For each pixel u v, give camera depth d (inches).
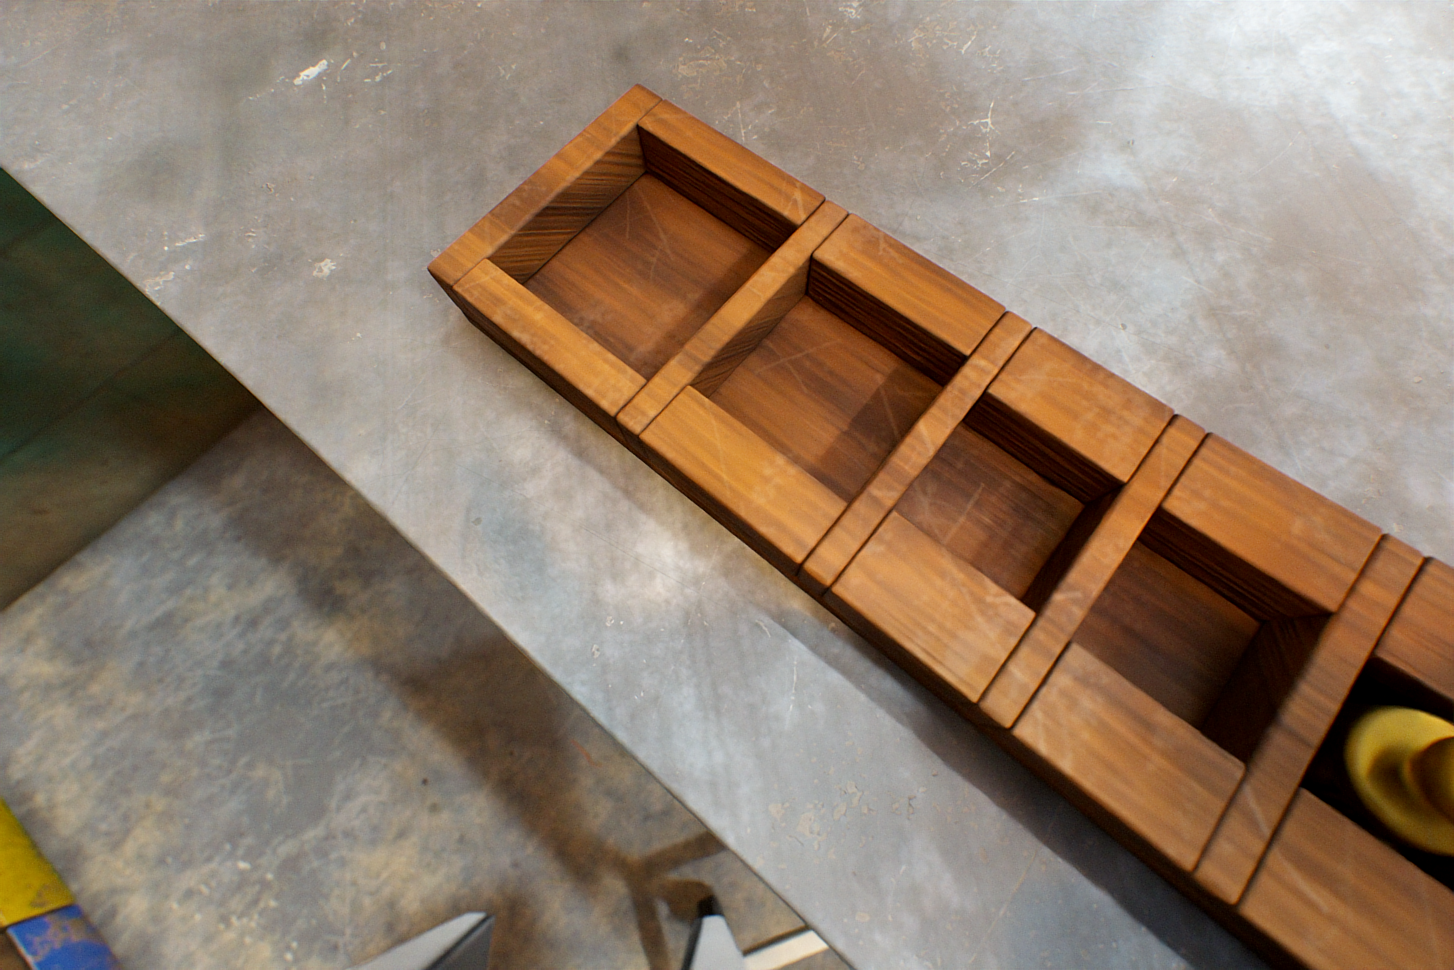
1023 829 5.22
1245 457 5.14
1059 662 4.68
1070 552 5.17
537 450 6.52
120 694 39.14
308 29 8.69
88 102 8.34
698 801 5.38
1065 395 5.38
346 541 41.81
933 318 5.68
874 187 7.47
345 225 7.59
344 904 34.90
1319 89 7.64
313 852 35.80
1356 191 7.15
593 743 37.09
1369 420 6.27
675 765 5.49
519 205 6.30
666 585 6.01
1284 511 4.98
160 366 38.69
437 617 39.91
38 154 8.08
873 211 7.36
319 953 34.23
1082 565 4.90
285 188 7.81
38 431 36.20
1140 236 7.09
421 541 6.25
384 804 36.45
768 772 5.44
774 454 5.31
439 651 39.20
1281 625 5.13
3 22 8.84
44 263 31.97
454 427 6.65
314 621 40.13
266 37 8.66
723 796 5.39
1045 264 7.02
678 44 8.38
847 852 5.21
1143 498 5.06
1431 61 7.68
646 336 6.56
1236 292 6.81
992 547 5.69
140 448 40.88
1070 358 5.50
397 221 7.58
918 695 5.59
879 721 5.54
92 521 41.59
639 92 6.73
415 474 6.49
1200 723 5.14
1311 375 6.45
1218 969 4.88
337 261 7.42
